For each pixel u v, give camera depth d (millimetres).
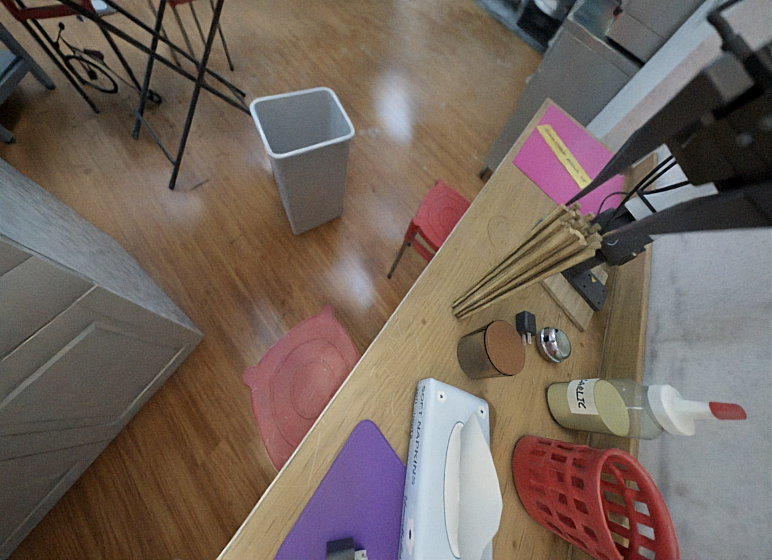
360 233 1354
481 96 2336
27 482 604
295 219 1139
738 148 138
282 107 960
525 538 303
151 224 1106
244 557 242
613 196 687
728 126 138
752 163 134
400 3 2796
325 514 266
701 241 439
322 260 1232
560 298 469
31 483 612
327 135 1180
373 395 330
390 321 380
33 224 506
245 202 1265
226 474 822
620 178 739
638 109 765
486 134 2079
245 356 978
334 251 1269
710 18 146
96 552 692
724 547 226
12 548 651
